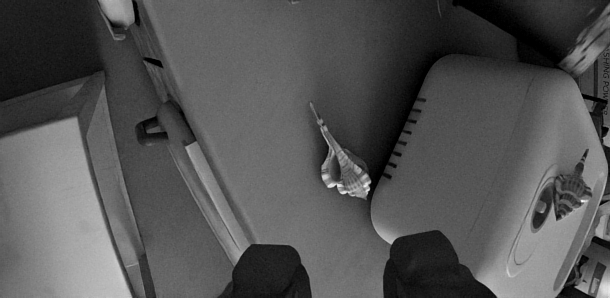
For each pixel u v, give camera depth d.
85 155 0.292
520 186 0.161
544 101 0.160
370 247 0.269
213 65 0.182
